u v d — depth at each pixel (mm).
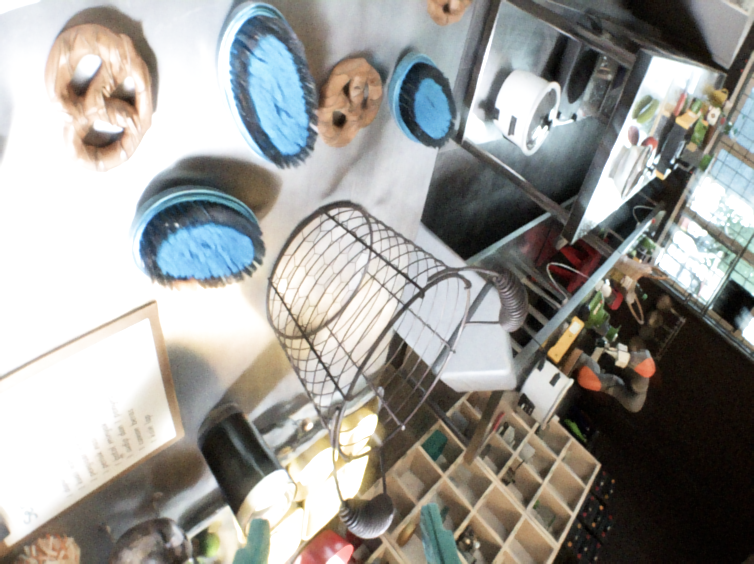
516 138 1825
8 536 302
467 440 2344
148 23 250
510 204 3198
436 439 4508
